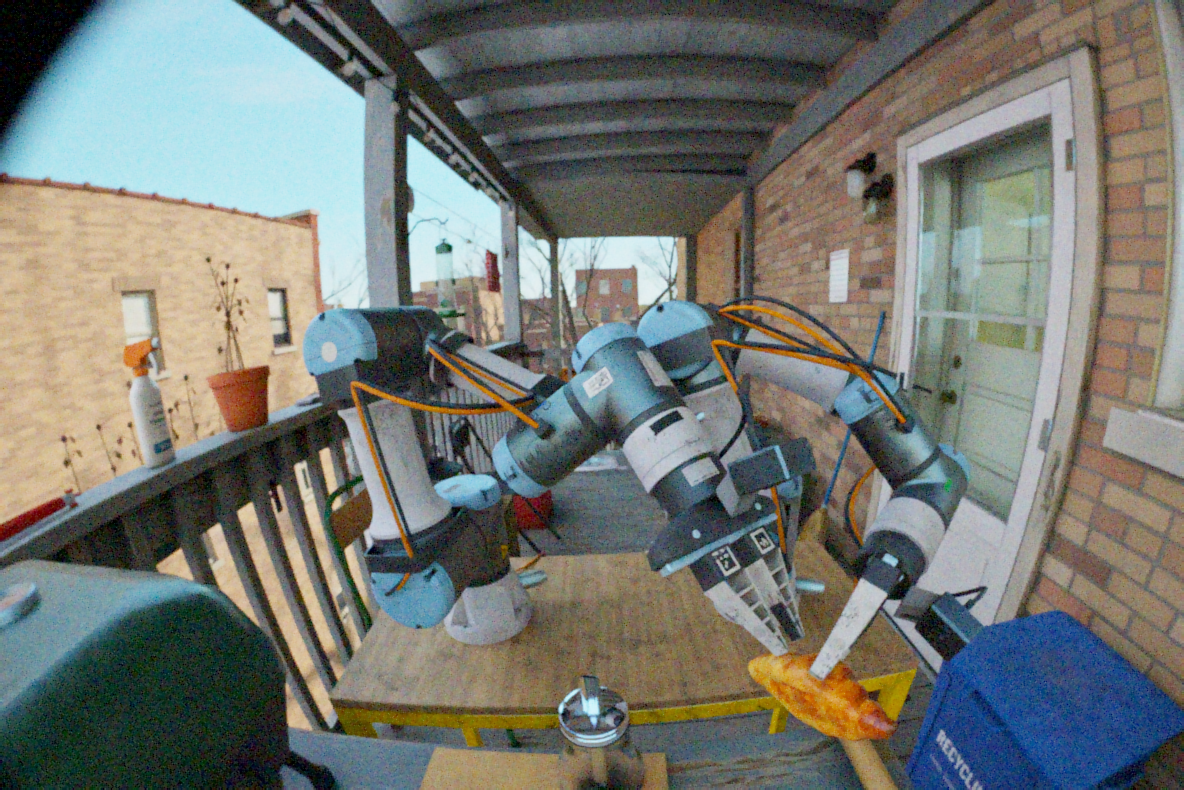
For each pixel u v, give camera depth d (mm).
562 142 2877
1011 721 632
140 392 543
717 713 510
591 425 361
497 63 1734
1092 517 907
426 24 1258
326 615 1145
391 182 1387
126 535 505
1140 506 756
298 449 1079
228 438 773
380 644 557
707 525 316
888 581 286
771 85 2158
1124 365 776
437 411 332
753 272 3793
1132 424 743
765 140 2957
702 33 1624
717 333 413
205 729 195
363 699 460
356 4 866
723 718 1428
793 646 569
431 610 420
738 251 4716
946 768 815
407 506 411
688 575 742
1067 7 579
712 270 5418
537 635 597
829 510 2608
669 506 332
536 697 490
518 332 3804
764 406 3765
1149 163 568
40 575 193
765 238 3392
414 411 1739
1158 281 639
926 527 350
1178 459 626
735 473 294
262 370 839
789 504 539
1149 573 725
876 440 389
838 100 1848
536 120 2356
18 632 134
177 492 628
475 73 1783
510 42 1570
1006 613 1177
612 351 352
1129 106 559
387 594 409
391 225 1447
